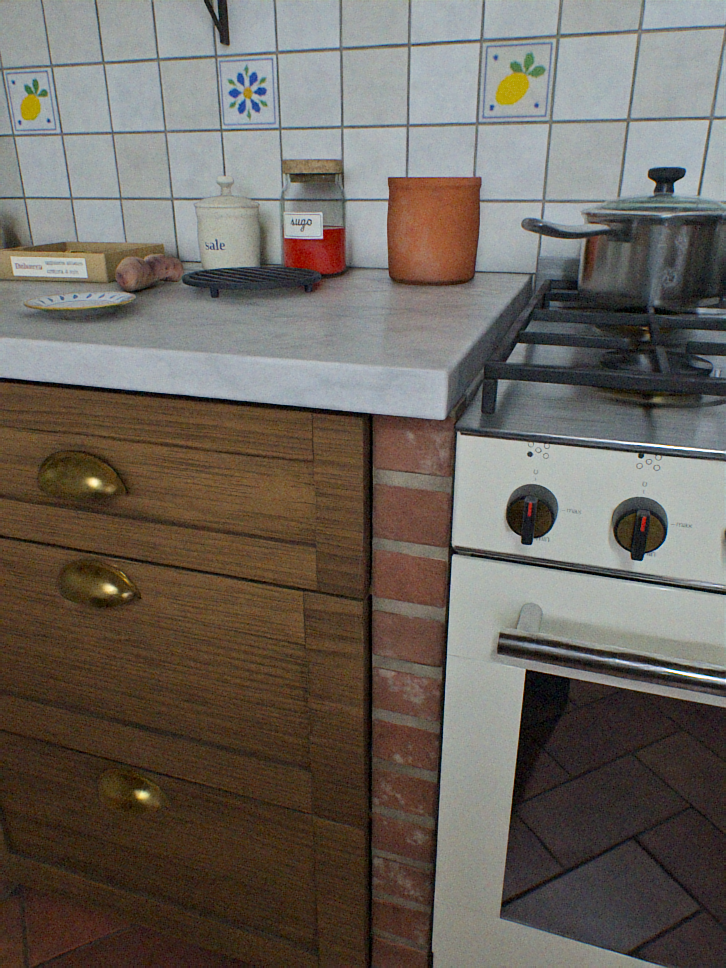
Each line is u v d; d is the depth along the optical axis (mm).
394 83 1035
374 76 1040
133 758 856
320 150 1102
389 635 690
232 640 745
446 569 646
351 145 1085
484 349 702
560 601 589
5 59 1209
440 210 920
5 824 1011
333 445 613
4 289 948
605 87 956
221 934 935
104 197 1248
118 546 735
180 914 947
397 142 1063
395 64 1026
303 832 810
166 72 1132
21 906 1111
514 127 1008
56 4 1146
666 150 961
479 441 566
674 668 517
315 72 1063
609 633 586
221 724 798
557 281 1015
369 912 937
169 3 1092
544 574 585
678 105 939
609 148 981
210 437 650
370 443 685
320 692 723
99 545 743
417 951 851
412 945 854
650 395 615
